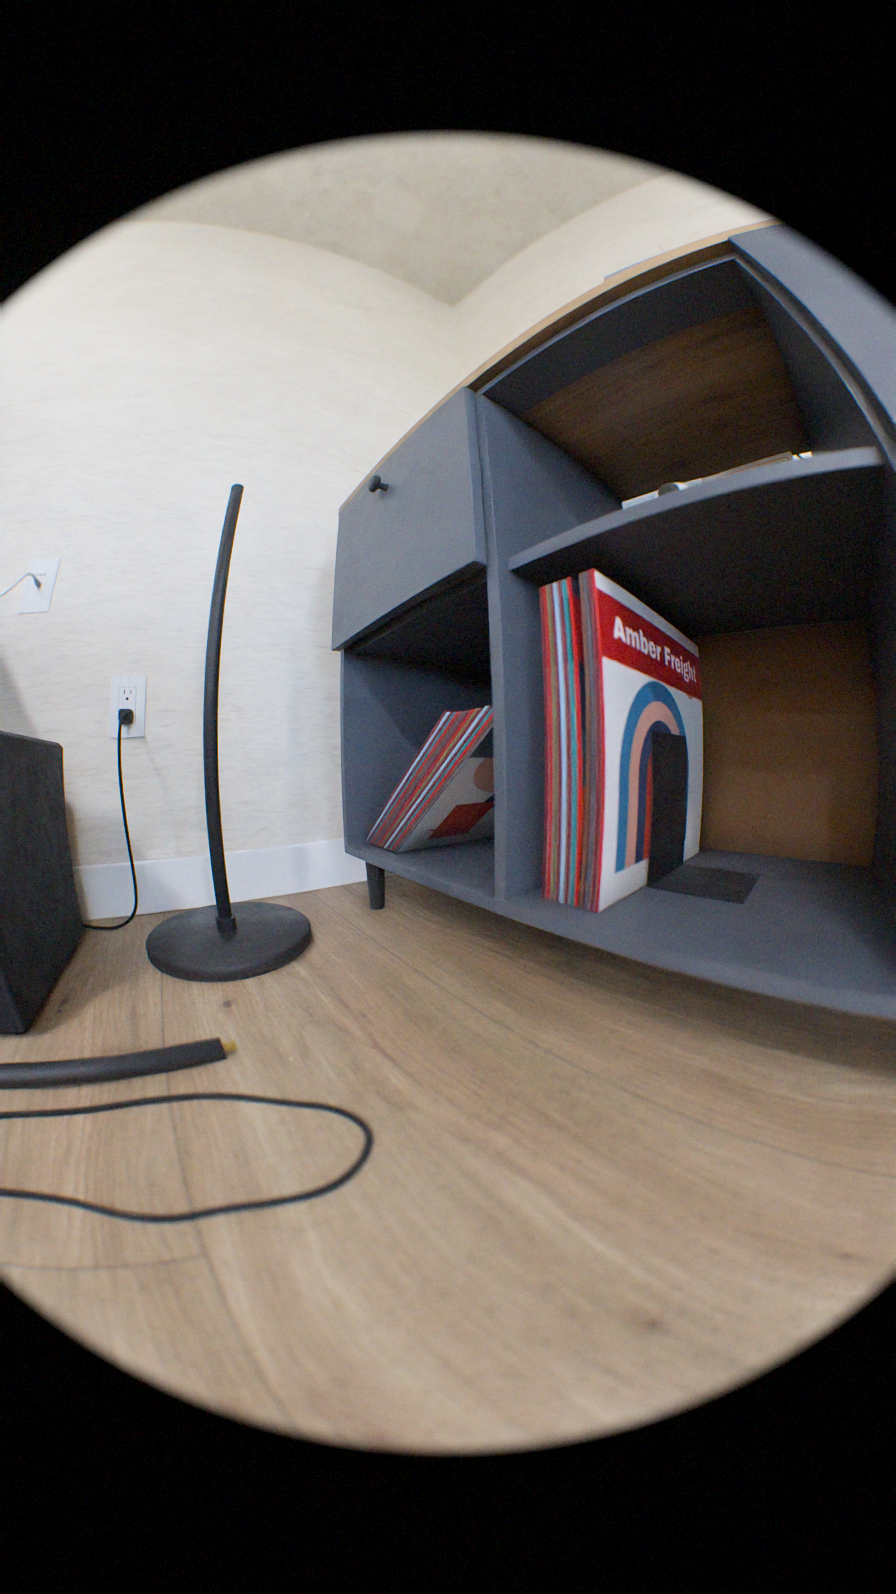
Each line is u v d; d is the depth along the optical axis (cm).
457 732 47.9
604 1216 12.9
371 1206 14.7
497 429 35.9
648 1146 17.5
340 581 62.2
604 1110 21.9
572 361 27.0
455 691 81.5
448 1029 34.3
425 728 77.3
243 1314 5.7
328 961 48.2
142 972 38.5
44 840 33.5
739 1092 19.6
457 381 95.7
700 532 25.2
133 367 36.6
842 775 36.7
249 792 71.3
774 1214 8.4
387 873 89.7
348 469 77.2
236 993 38.1
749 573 29.8
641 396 31.4
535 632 39.9
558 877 37.1
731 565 29.3
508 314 71.5
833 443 16.4
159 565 55.5
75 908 41.1
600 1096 23.4
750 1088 19.6
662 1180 14.4
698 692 49.7
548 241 45.2
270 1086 24.6
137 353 35.2
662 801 40.6
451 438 36.6
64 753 48.3
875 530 15.0
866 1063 15.7
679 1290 6.4
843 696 35.5
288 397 63.6
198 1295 5.8
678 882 39.4
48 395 25.6
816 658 38.0
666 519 24.5
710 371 23.1
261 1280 8.2
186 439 52.0
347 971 45.8
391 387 80.7
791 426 25.9
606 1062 27.3
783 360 15.2
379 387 78.3
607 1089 24.1
